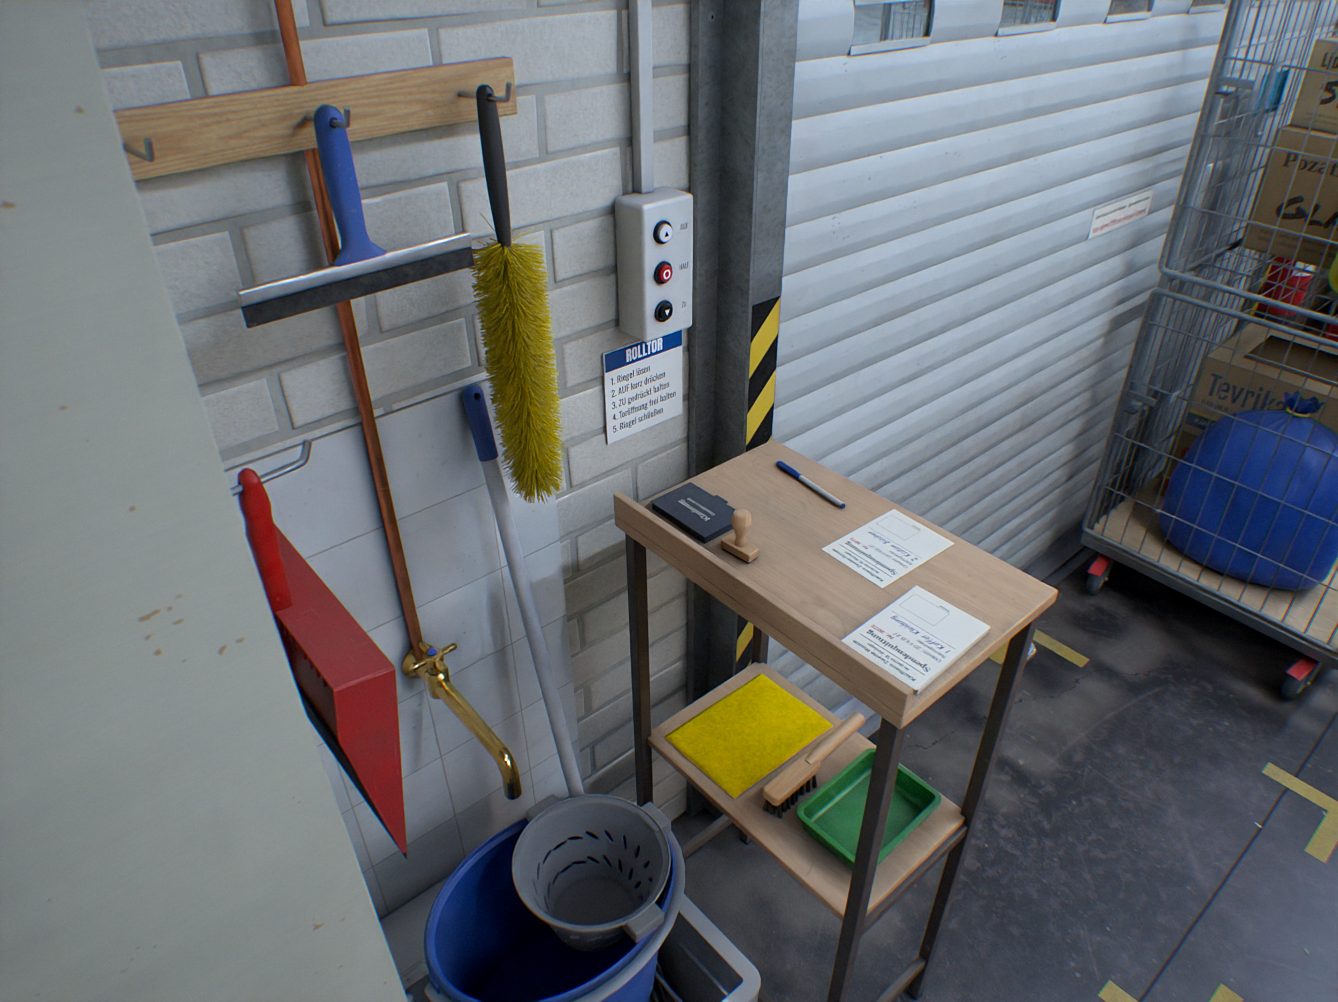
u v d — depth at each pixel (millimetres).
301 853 542
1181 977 1701
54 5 297
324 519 1096
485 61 965
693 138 1217
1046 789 2080
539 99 1055
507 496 1208
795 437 1599
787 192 1272
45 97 306
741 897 1860
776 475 1350
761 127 1186
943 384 1859
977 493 2203
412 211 1008
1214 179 2386
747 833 1366
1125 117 1901
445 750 1415
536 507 1323
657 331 1253
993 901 1846
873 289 1565
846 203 1412
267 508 673
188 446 394
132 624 411
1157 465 3124
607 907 1340
